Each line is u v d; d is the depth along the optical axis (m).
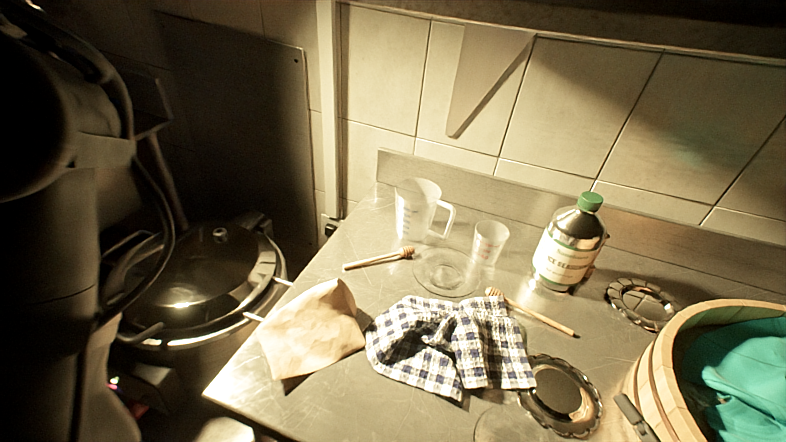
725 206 0.823
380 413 0.604
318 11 0.879
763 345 0.678
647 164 0.828
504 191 0.949
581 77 0.782
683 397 0.602
